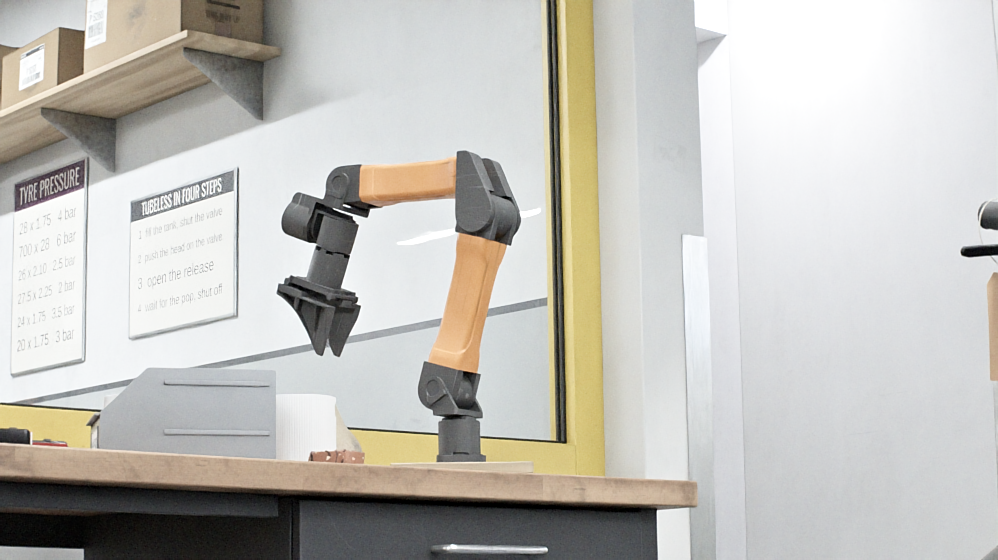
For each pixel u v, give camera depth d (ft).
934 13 17.085
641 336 13.443
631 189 13.639
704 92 19.068
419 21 15.544
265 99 17.022
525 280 14.356
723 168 18.797
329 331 10.701
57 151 19.677
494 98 14.793
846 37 17.809
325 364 16.037
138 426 8.928
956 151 16.790
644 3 13.878
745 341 18.396
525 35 14.599
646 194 13.637
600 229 13.830
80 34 18.152
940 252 16.827
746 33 18.726
